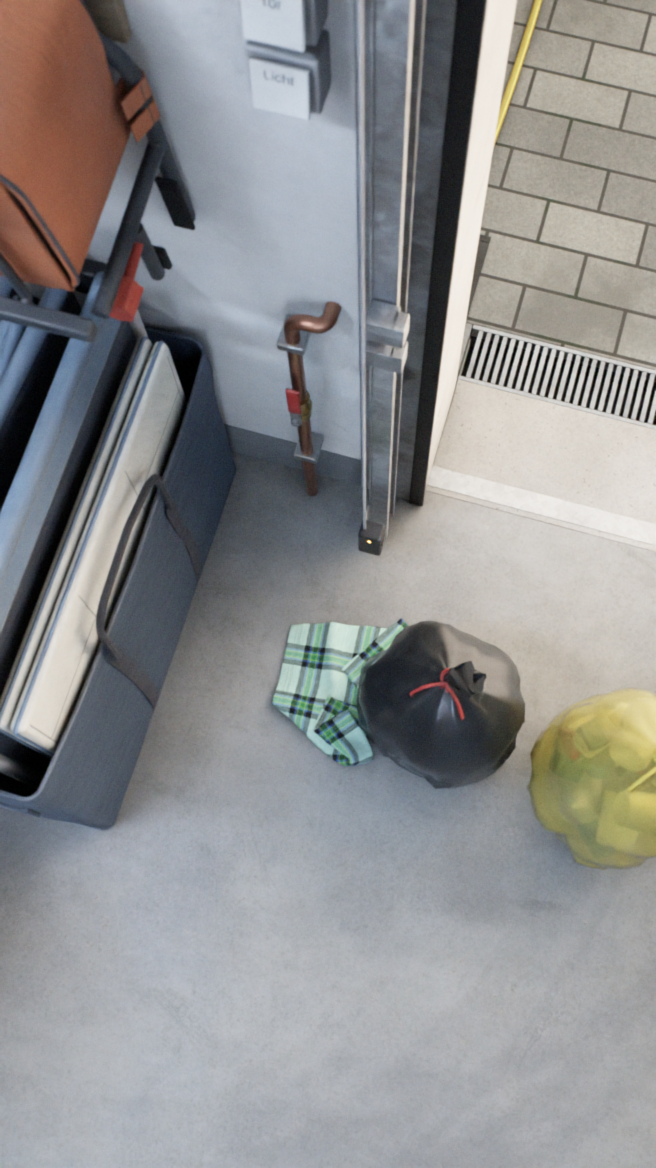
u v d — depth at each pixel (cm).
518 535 209.2
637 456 213.4
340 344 162.8
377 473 178.2
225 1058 184.7
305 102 108.5
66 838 194.7
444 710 170.5
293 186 130.5
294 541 209.3
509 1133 181.2
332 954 189.0
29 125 99.7
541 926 189.9
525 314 221.9
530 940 189.3
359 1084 183.4
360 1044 185.1
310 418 190.0
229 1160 180.5
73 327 120.0
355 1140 181.1
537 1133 181.1
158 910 191.2
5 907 191.6
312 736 197.8
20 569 141.0
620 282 223.7
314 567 207.9
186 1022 186.3
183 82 118.9
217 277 154.9
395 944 189.4
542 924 190.0
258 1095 183.1
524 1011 186.2
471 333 224.8
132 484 157.4
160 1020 186.4
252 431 202.6
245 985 187.8
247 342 170.5
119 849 194.1
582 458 213.4
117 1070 184.3
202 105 121.5
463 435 214.9
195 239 147.3
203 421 179.6
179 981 188.0
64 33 101.3
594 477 212.3
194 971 188.5
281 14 98.9
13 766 158.6
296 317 151.8
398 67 94.2
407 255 128.0
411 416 177.4
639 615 204.8
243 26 101.2
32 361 144.3
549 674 201.9
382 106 99.2
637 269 224.5
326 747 197.5
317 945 189.4
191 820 195.4
